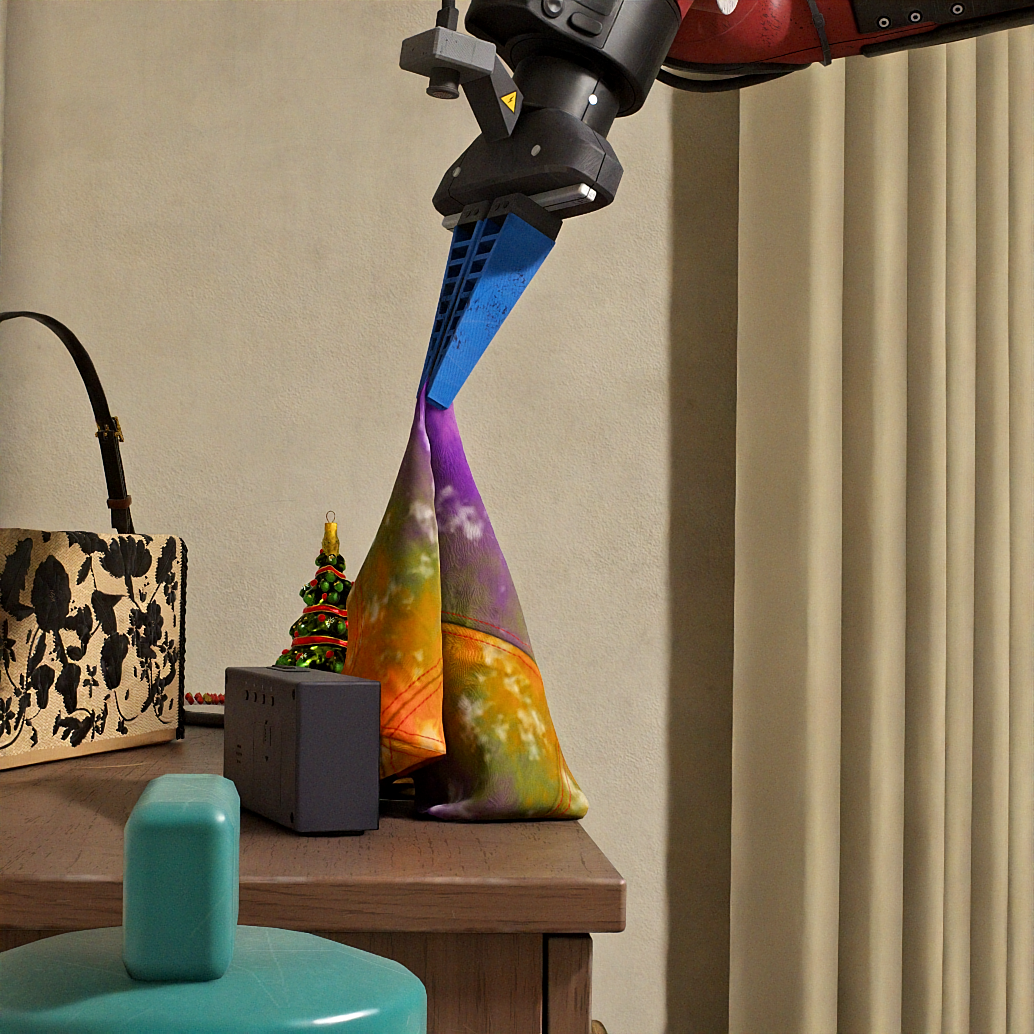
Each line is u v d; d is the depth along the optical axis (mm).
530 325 2253
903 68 2157
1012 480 2137
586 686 2250
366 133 2246
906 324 2156
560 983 916
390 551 1123
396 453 2242
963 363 2138
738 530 2175
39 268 2223
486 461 2247
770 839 2146
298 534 2234
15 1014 163
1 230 2221
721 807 2256
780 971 2134
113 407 2225
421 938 912
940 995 2125
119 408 2225
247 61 2240
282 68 2242
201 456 2230
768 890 2146
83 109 2229
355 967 175
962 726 2131
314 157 2242
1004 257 2142
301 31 2244
